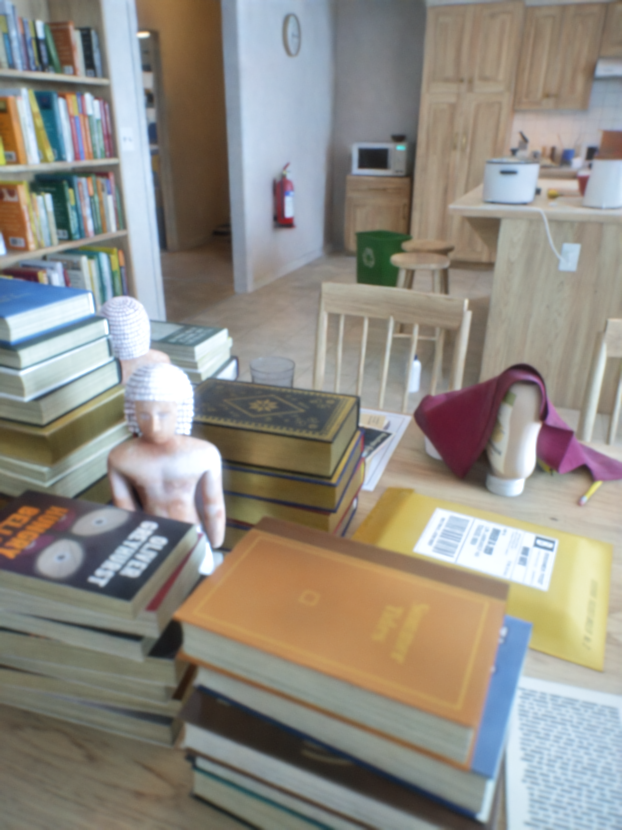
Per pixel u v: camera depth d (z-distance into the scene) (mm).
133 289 3099
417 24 5631
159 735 525
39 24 2338
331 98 6045
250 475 716
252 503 739
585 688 585
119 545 510
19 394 638
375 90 5982
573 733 534
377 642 386
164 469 629
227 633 392
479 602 419
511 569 700
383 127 6090
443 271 3621
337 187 6493
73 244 2651
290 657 375
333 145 6308
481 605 416
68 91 2789
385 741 385
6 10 2198
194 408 744
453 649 381
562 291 2768
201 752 439
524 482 924
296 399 770
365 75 5961
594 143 5431
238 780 448
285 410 740
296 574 444
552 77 5150
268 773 419
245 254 4874
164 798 488
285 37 4838
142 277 3655
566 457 930
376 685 356
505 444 846
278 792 415
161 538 519
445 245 3479
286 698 390
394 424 1092
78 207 2673
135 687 513
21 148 2353
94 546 509
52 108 2468
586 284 2721
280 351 3715
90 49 2608
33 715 556
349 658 374
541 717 548
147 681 500
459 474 919
